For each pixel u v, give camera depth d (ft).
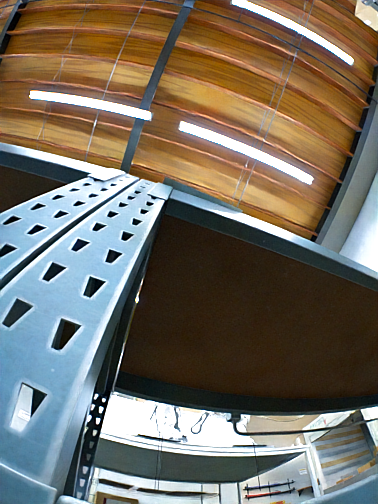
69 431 0.256
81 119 11.641
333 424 11.331
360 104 11.093
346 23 8.434
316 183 13.844
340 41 9.377
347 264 1.829
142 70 11.199
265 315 2.373
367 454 10.876
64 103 11.842
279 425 19.765
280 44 10.138
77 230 0.749
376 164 12.463
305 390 3.069
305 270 2.146
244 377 2.834
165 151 13.329
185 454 3.913
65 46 10.069
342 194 13.027
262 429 19.021
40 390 0.268
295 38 9.398
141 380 2.788
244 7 7.959
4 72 10.250
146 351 2.621
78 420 0.327
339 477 9.179
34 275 0.483
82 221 0.821
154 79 10.638
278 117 12.253
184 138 12.998
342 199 13.162
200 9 8.568
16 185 1.818
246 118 12.394
